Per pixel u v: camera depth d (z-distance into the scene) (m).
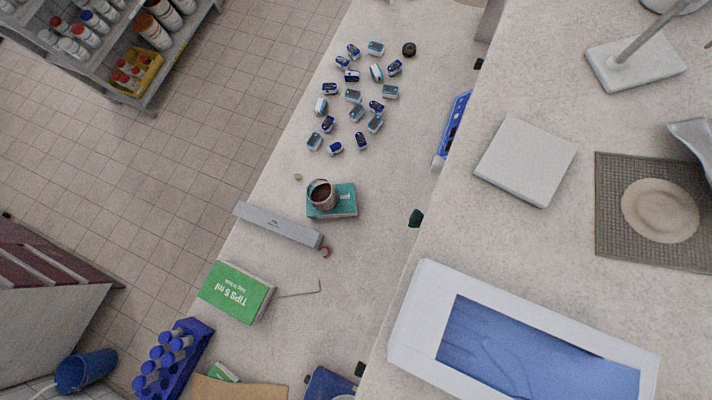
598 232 0.342
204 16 2.260
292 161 0.934
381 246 0.823
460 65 0.949
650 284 0.324
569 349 0.276
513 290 0.340
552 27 0.429
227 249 0.881
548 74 0.409
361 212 0.857
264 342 0.793
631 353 0.255
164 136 2.138
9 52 2.621
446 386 0.267
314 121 0.964
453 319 0.301
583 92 0.395
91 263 1.932
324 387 0.685
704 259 0.322
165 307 1.782
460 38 0.977
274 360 0.777
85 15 1.656
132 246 1.926
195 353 0.783
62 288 1.490
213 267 0.809
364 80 0.982
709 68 0.381
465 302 0.304
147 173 2.069
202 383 0.766
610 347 0.258
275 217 0.834
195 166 2.032
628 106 0.382
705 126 0.340
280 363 0.773
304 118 0.973
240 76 2.198
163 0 2.037
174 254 1.870
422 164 0.873
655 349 0.307
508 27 0.439
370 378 0.335
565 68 0.408
